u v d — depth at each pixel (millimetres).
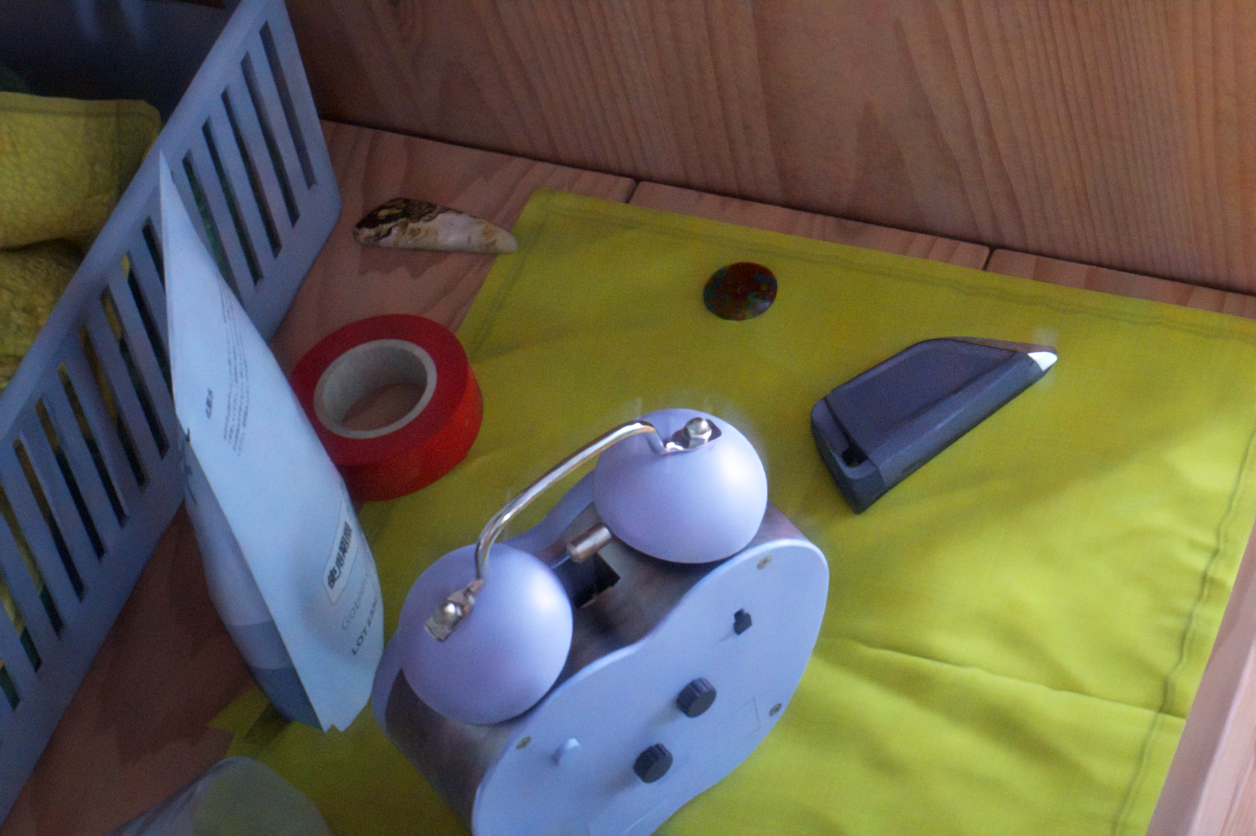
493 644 1001
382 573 1183
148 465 1179
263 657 1116
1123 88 1176
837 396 1192
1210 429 1187
